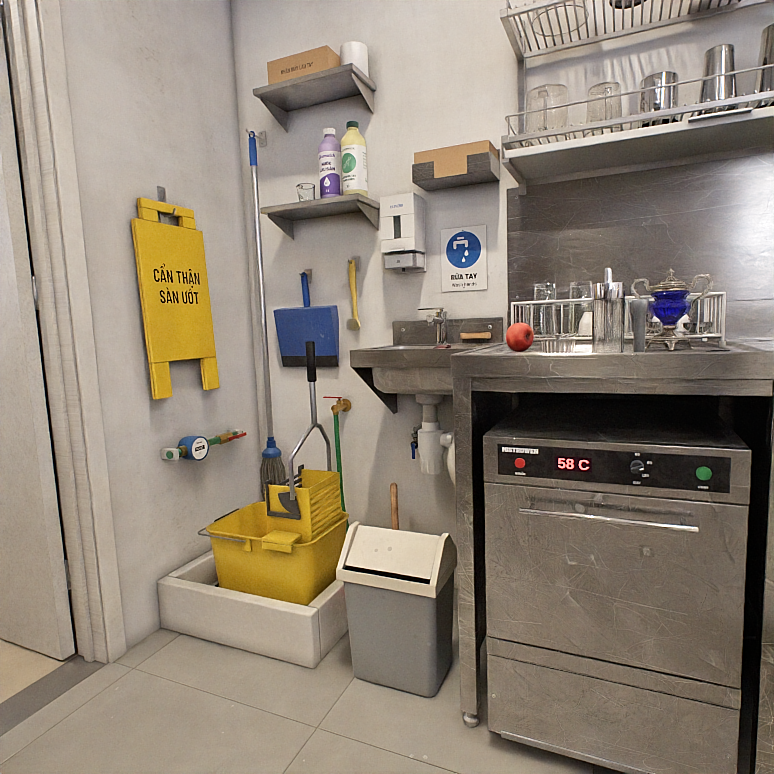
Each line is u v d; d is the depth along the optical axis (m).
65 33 1.361
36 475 1.446
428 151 1.574
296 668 1.446
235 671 1.443
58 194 1.347
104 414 1.479
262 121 1.932
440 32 1.637
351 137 1.661
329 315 1.855
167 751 1.177
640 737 1.017
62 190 1.347
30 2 1.294
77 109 1.394
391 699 1.313
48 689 1.398
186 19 1.733
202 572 1.775
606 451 0.973
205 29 1.812
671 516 0.944
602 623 1.017
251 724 1.248
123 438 1.536
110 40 1.480
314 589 1.544
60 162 1.341
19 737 1.234
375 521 1.949
